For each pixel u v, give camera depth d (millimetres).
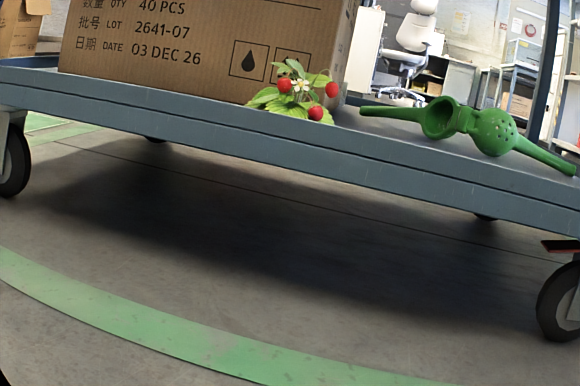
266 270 477
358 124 590
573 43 2635
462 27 7580
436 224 762
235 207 646
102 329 313
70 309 324
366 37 3877
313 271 497
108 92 392
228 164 872
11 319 283
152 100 387
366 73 3944
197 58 530
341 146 370
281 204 702
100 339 303
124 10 528
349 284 483
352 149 369
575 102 2825
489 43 7559
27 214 465
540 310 413
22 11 1700
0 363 223
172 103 385
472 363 368
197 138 388
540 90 810
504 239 754
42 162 651
